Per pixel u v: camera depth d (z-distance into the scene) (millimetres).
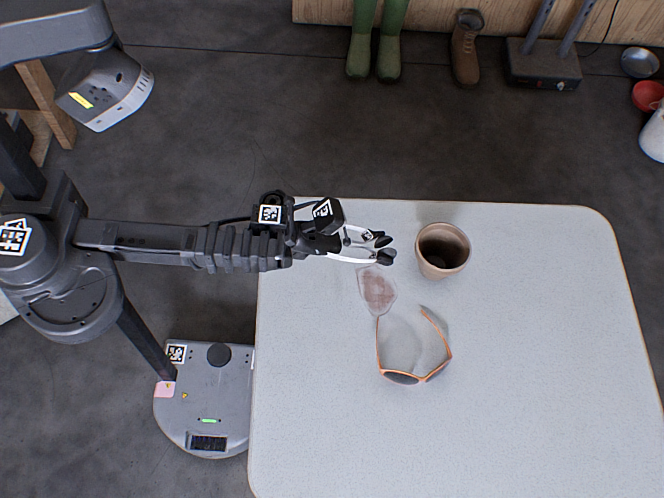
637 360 1128
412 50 2537
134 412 1733
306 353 1092
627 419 1071
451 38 2546
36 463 1649
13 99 2266
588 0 2212
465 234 1123
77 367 1786
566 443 1043
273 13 2592
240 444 1564
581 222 1274
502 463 1020
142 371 1793
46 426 1698
